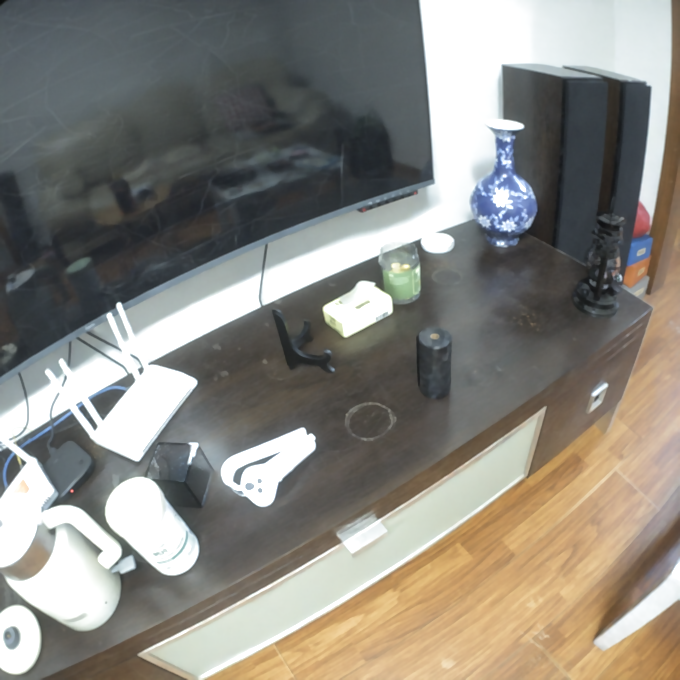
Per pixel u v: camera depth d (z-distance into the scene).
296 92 0.785
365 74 0.828
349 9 0.704
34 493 0.728
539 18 1.003
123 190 0.728
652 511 1.127
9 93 0.479
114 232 0.767
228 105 0.734
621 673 0.849
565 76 0.884
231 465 0.719
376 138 0.948
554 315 0.970
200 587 0.642
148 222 0.796
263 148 0.832
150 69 0.607
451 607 1.054
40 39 0.448
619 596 0.987
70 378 0.767
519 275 1.087
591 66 1.224
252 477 0.729
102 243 0.765
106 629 0.595
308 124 0.846
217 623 0.703
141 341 1.044
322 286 1.136
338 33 0.734
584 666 0.886
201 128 0.737
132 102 0.631
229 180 0.838
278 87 0.760
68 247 0.727
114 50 0.545
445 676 0.936
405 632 1.026
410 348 0.944
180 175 0.775
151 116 0.669
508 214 1.070
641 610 0.712
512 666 0.925
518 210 1.063
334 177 0.960
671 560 1.015
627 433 1.322
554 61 1.142
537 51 1.088
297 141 0.860
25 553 0.467
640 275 1.664
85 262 0.765
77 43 0.496
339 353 0.958
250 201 0.892
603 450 1.295
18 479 0.759
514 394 0.830
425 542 0.957
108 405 0.941
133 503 0.577
